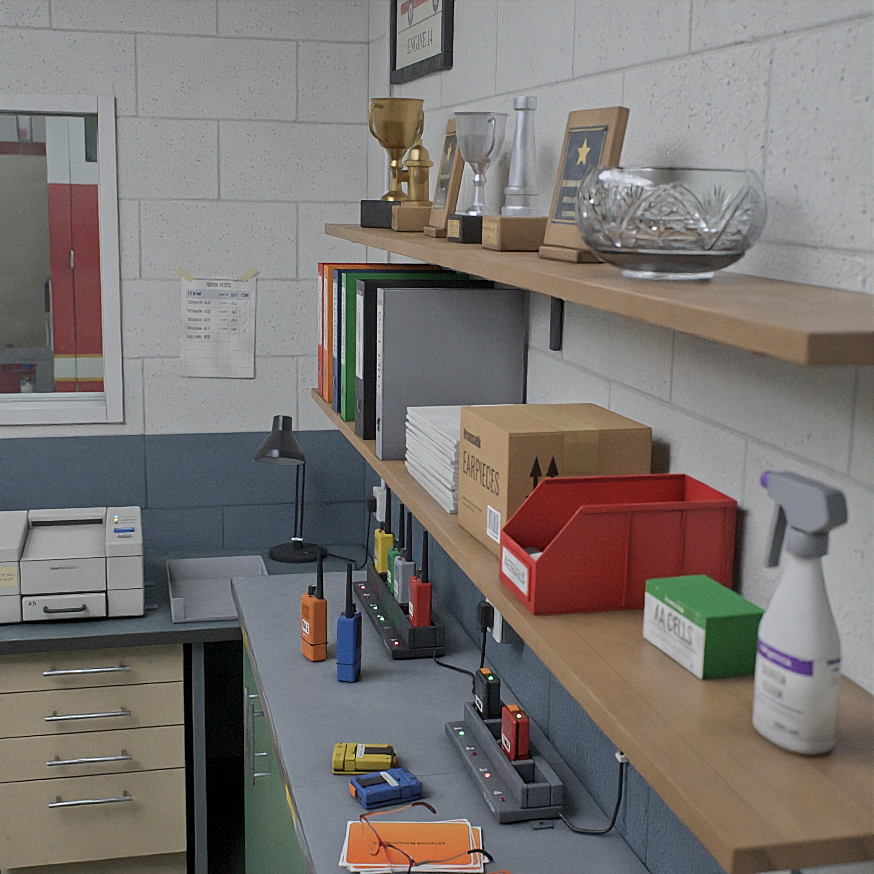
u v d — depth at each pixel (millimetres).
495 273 1632
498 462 1672
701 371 1617
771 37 1429
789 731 1117
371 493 3826
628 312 1206
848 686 1275
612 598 1484
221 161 3656
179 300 3700
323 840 1885
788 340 917
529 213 1892
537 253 1850
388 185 3409
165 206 3642
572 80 2056
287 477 3872
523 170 1889
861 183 1258
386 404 2252
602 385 1955
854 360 904
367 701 2393
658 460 1755
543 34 2181
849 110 1275
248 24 3602
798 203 1376
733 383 1533
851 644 1298
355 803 1999
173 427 3764
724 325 1014
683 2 1642
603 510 1457
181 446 3779
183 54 3577
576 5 2020
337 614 2870
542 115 2195
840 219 1296
